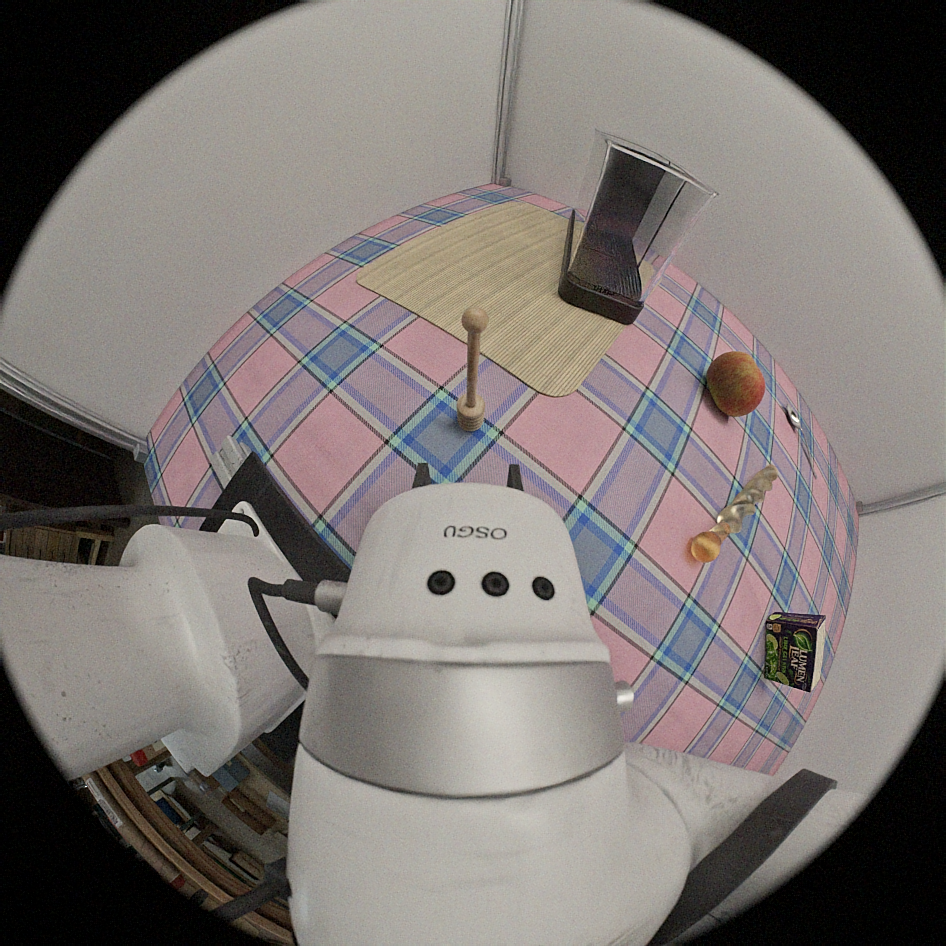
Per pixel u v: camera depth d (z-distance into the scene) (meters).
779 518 0.198
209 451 0.192
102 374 0.096
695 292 0.287
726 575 0.182
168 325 0.152
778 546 0.190
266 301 0.244
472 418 0.186
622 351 0.235
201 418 0.201
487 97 0.155
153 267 0.092
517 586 0.057
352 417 0.205
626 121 0.128
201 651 0.058
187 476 0.185
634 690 0.157
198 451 0.192
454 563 0.060
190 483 0.183
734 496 0.202
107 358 0.095
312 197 0.185
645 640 0.169
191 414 0.202
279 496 0.151
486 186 0.345
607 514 0.193
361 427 0.203
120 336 0.099
